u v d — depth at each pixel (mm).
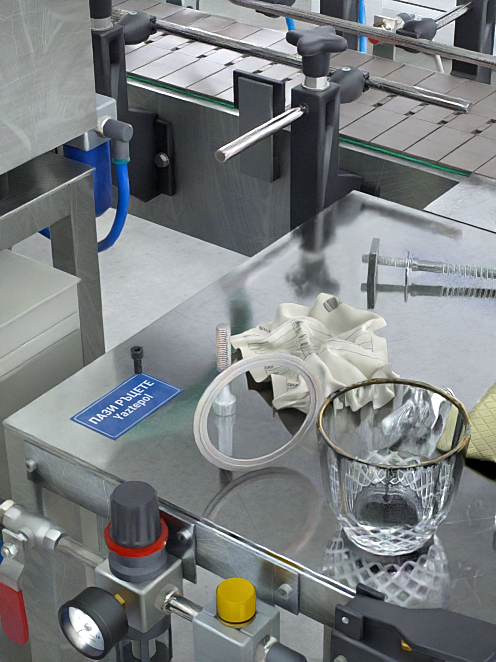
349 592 862
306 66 1287
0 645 1212
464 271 1157
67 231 1249
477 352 1078
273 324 1107
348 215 1267
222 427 1000
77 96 1179
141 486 913
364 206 1281
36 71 1131
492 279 1157
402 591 858
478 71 1560
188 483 948
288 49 1605
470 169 1343
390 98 1486
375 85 1346
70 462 978
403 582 865
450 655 780
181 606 922
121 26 1442
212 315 1127
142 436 992
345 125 1430
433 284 1164
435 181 1351
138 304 2796
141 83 1540
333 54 1591
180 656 1995
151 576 922
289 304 1109
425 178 1357
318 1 4029
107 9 1421
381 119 1441
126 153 1240
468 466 961
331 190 1356
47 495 1021
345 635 834
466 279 1170
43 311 1120
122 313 2768
